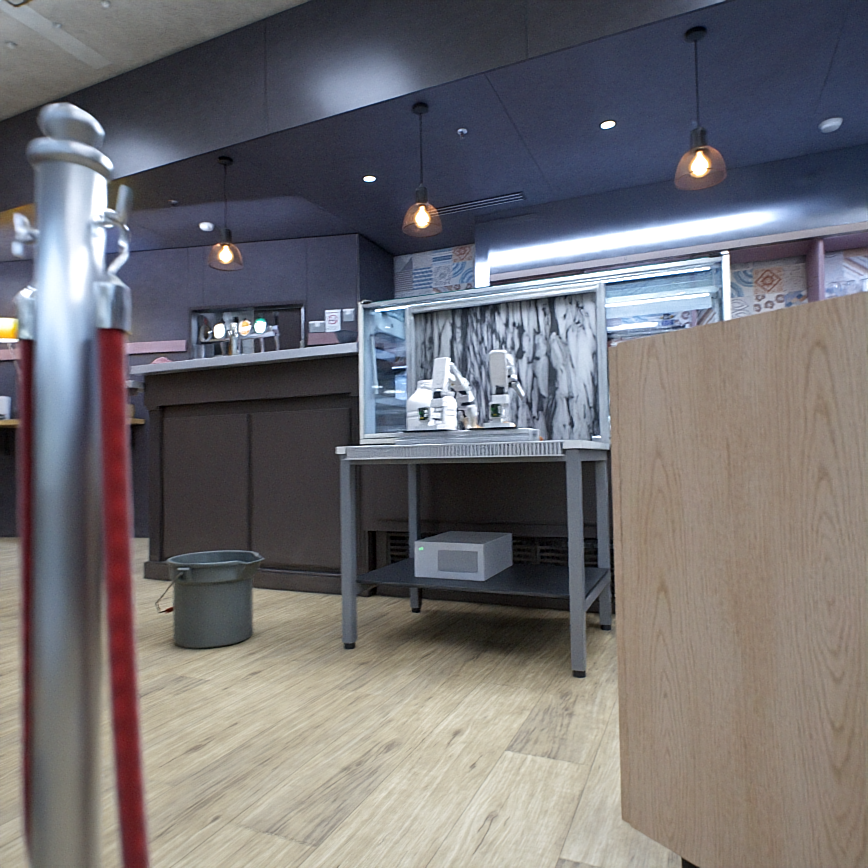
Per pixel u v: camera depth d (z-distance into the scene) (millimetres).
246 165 4055
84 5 3565
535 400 2499
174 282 5573
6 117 4691
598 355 2375
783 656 733
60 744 495
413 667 1937
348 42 3437
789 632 727
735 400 785
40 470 504
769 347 749
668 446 866
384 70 3335
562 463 2519
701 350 825
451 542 2173
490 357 2013
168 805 1175
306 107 3543
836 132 3764
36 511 506
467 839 1054
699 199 4290
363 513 2976
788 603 728
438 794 1198
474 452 1930
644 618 897
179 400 3453
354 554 2168
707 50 2983
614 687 1740
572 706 1611
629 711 917
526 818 1113
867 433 662
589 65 3082
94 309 503
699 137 2808
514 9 3038
